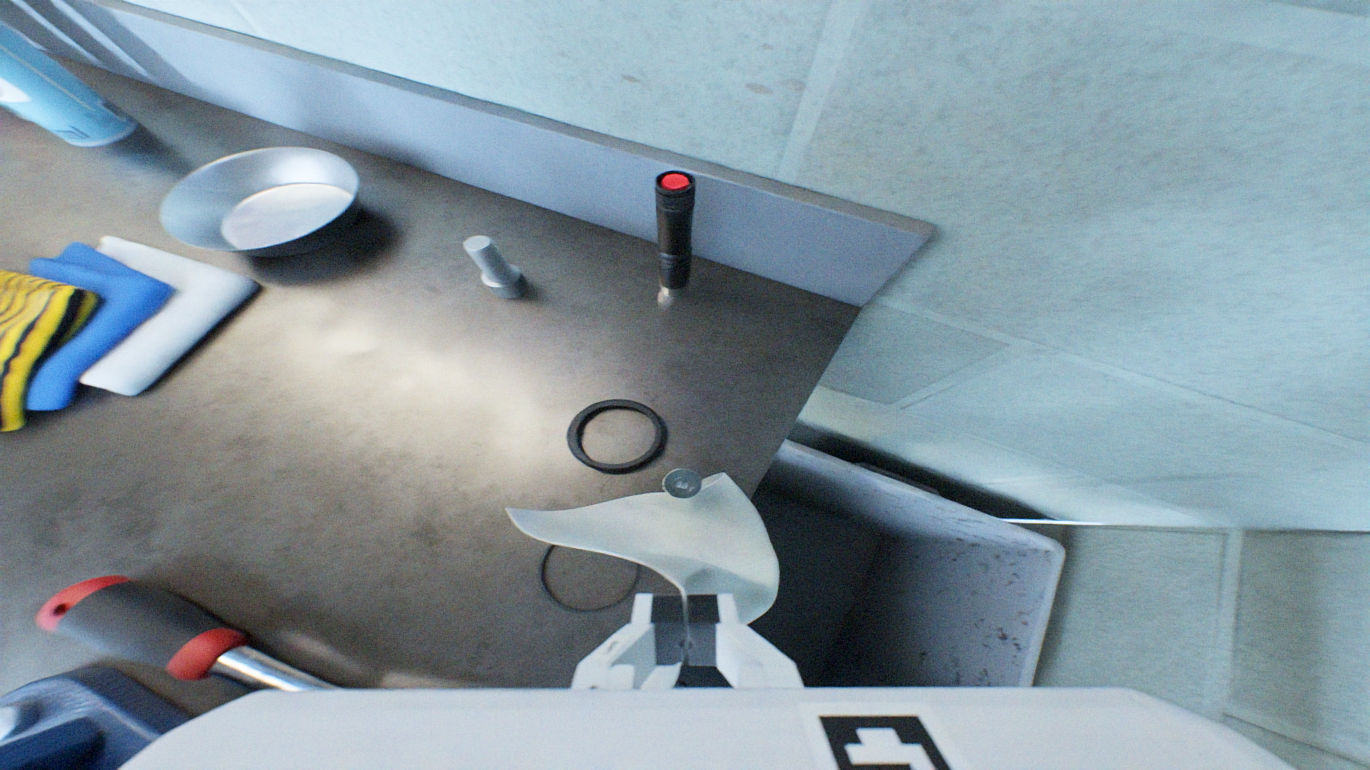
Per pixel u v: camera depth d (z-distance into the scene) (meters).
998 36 0.175
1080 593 0.603
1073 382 0.360
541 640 0.252
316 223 0.386
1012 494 0.670
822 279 0.341
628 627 0.123
